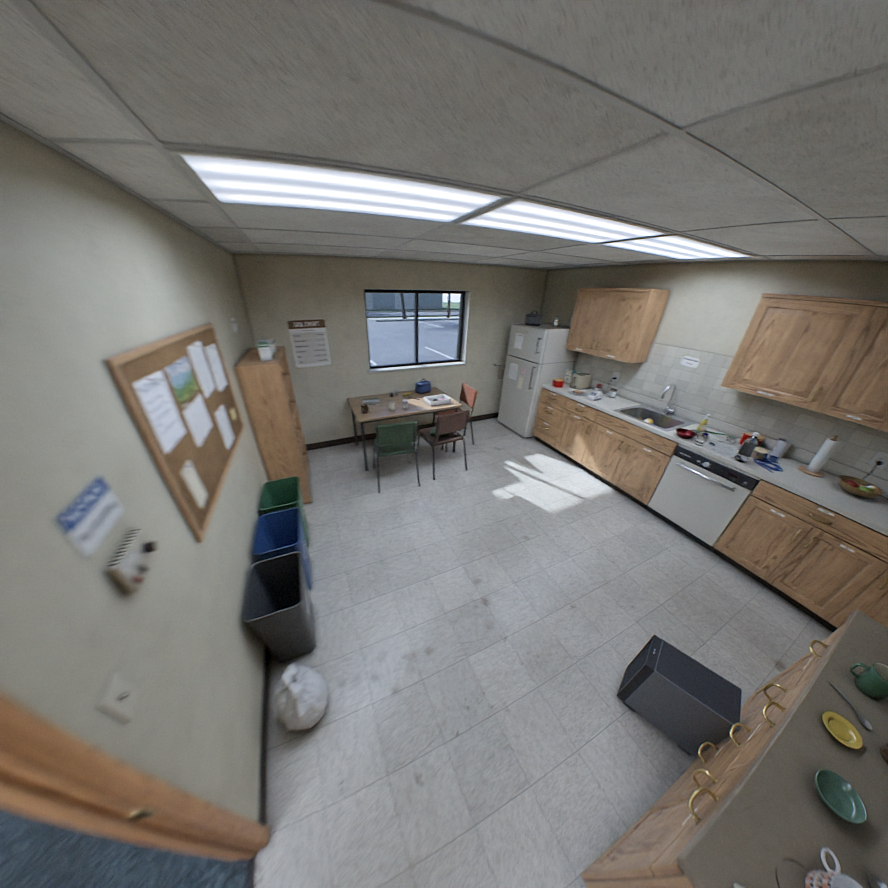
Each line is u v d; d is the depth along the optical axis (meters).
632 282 3.085
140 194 1.008
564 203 1.175
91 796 0.450
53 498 0.534
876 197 0.744
